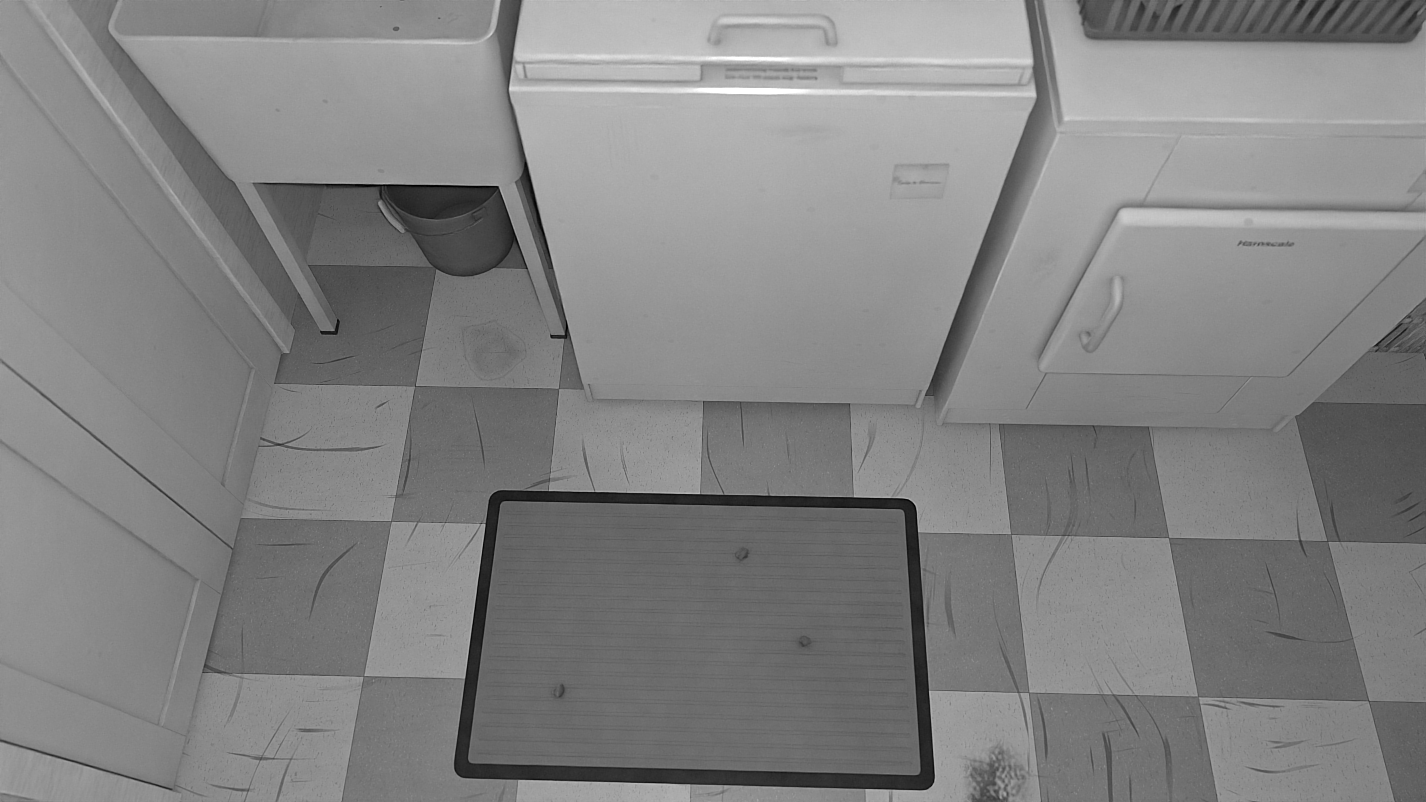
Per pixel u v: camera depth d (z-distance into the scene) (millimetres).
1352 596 1973
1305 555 2011
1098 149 1376
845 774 1834
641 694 1899
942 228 1599
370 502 2084
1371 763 1835
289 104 1604
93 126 1565
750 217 1588
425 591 1998
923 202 1545
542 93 1367
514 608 1975
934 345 1907
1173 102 1337
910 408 2167
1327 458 2104
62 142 1506
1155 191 1448
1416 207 1463
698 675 1913
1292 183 1425
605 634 1950
